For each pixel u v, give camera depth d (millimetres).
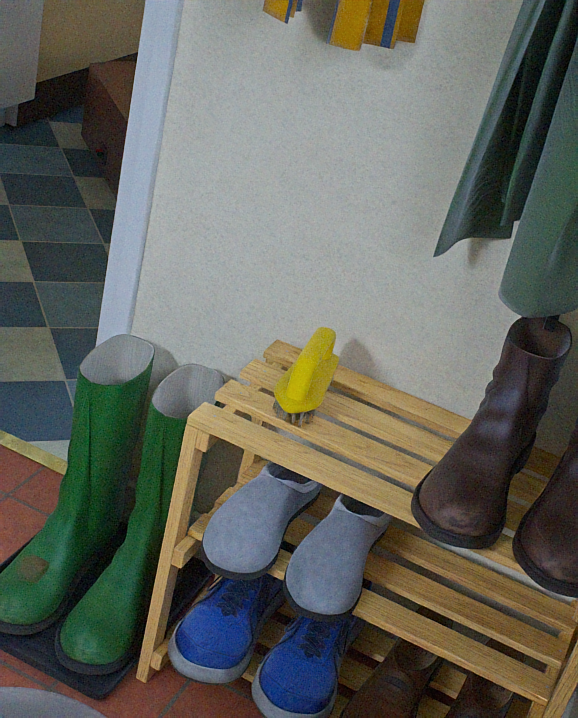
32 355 2282
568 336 1385
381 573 1510
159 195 1615
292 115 1481
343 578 1413
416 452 1443
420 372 1548
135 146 1585
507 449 1331
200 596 1678
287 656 1534
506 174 1349
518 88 1320
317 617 1397
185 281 1654
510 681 1385
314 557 1427
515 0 1308
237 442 1376
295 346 1617
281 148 1506
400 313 1526
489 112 1218
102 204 2971
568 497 1293
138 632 1659
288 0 1302
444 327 1507
